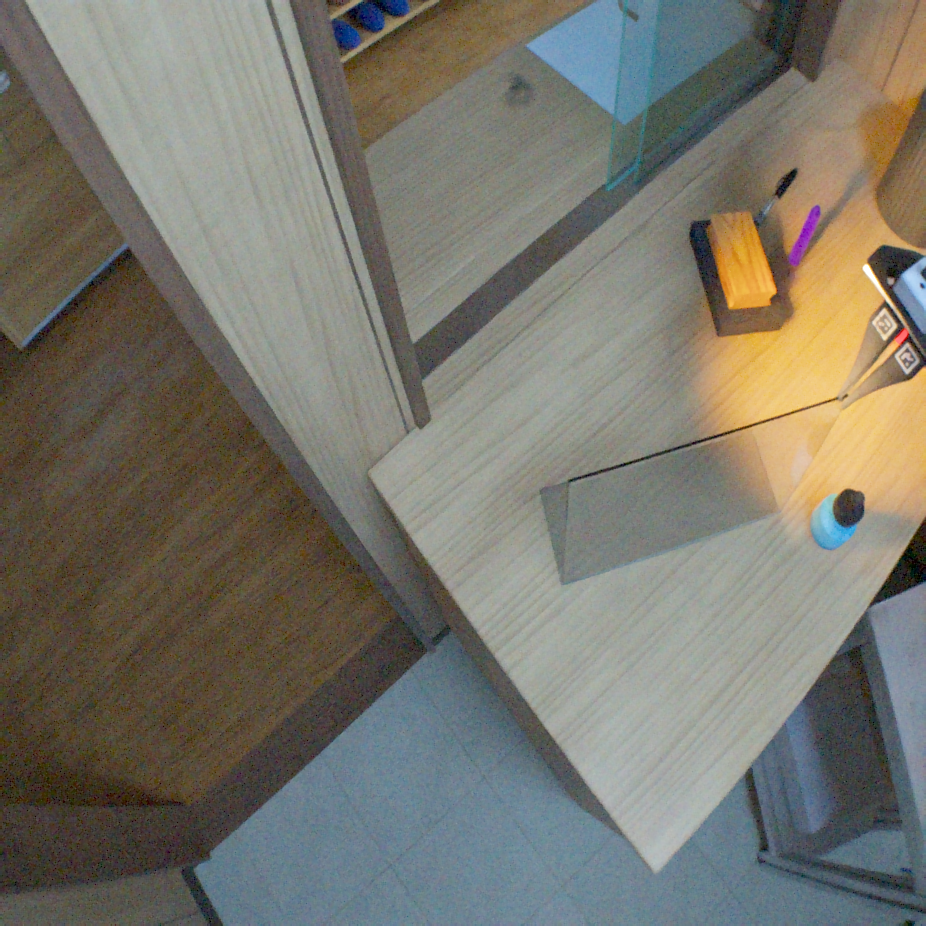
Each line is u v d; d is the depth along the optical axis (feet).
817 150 2.970
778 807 4.202
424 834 4.833
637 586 2.322
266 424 1.861
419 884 4.696
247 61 1.129
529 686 2.238
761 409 2.512
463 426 2.598
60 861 3.072
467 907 4.608
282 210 1.448
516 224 2.921
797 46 3.084
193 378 6.455
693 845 4.607
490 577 2.383
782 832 4.135
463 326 2.740
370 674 5.306
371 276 1.825
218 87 1.123
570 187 2.974
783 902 4.353
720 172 2.949
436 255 2.898
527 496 2.476
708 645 2.224
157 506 5.996
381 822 4.885
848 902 4.267
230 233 1.382
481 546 2.426
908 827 2.394
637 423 2.538
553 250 2.838
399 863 4.764
